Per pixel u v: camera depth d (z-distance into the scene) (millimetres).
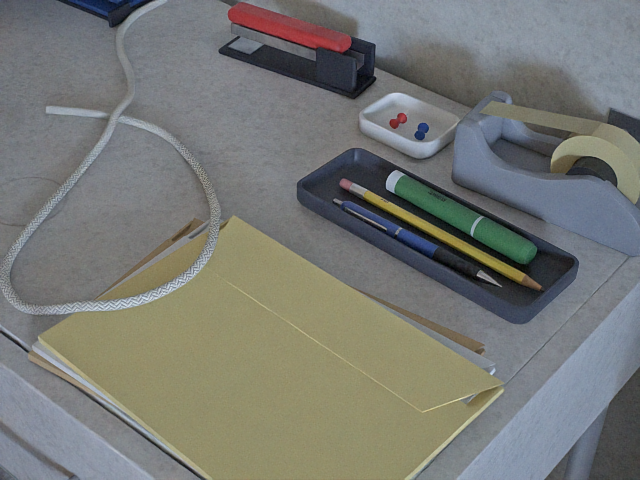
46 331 656
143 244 746
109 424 622
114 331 656
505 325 690
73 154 828
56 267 725
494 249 737
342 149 841
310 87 912
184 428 598
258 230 731
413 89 913
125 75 921
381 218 751
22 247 740
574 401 724
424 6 893
